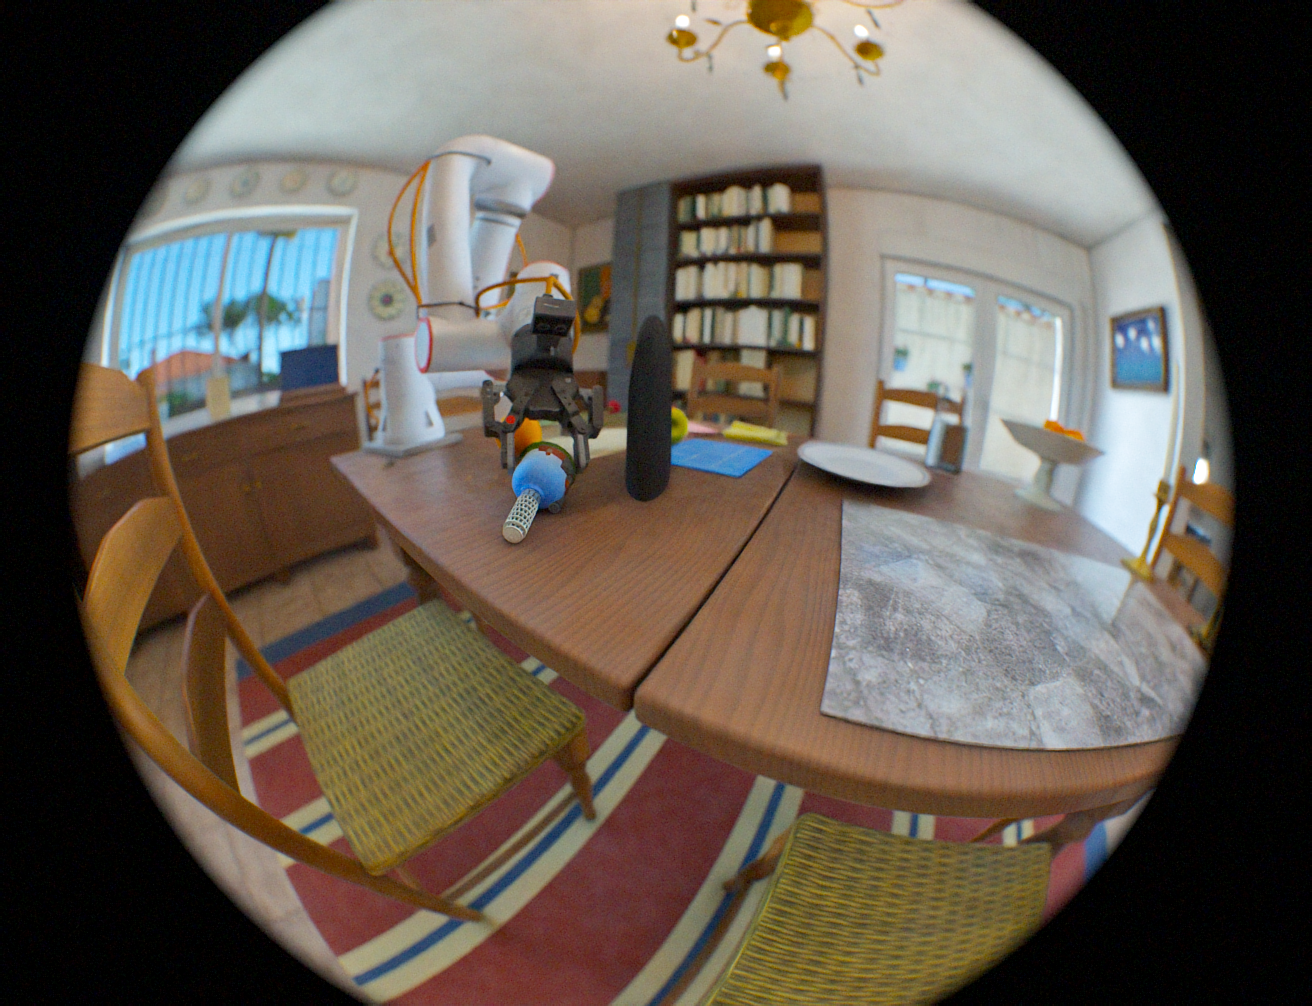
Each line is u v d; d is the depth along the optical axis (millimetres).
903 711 106
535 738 347
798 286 1738
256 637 696
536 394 340
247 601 838
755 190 1635
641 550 257
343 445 1273
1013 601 162
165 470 112
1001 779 55
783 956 87
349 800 181
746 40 495
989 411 1483
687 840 489
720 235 1868
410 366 514
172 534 114
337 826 296
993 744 71
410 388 527
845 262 1729
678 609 190
